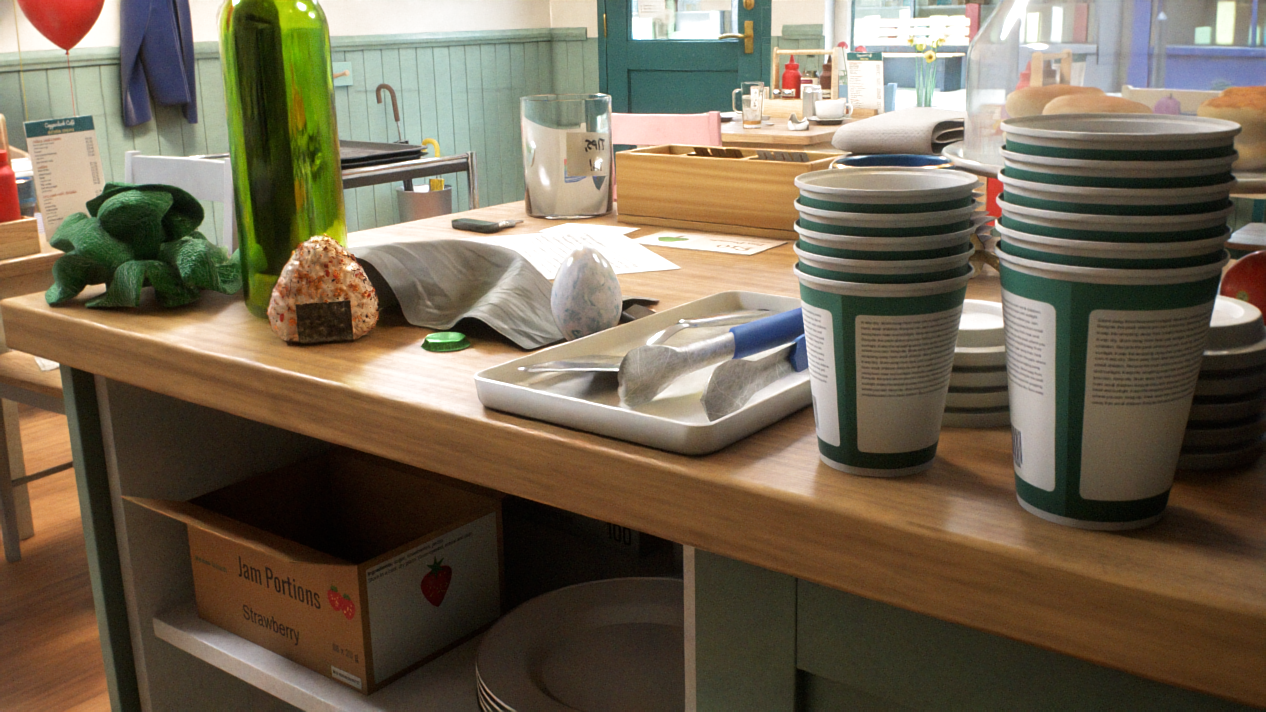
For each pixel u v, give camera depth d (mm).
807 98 4255
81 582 2637
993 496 550
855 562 543
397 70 5235
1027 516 528
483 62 5613
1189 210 467
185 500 1084
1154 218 463
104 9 4205
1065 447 506
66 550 2799
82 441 1021
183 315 920
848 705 612
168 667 1095
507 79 5746
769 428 644
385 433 724
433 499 1078
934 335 553
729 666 643
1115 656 479
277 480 1114
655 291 963
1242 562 479
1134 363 484
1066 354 492
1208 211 472
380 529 1133
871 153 1050
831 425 579
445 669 976
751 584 622
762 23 5222
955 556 512
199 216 996
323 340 829
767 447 617
